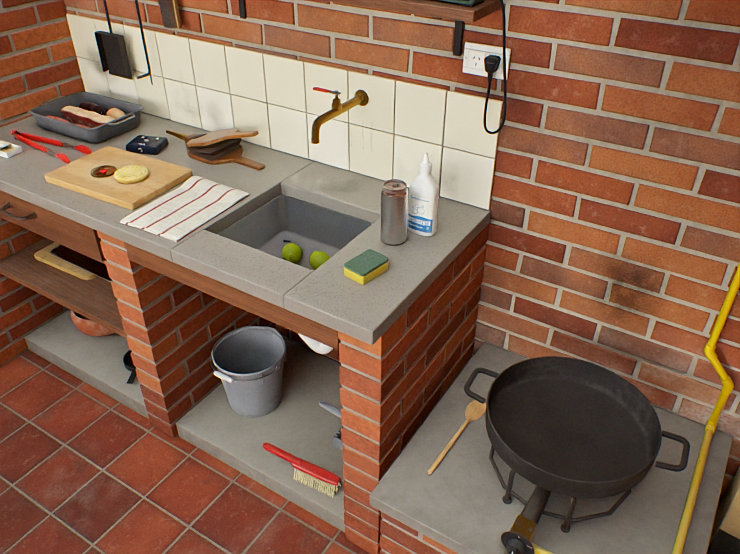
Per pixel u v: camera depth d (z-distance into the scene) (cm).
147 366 211.1
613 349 181.0
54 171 194.4
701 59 134.2
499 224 181.1
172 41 212.9
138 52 224.5
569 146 158.6
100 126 211.8
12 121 231.7
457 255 167.2
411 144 182.0
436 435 173.1
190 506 206.2
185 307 211.2
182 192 186.3
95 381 245.6
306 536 197.6
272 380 219.3
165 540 196.5
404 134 181.6
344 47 179.5
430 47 165.6
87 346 258.5
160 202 181.4
